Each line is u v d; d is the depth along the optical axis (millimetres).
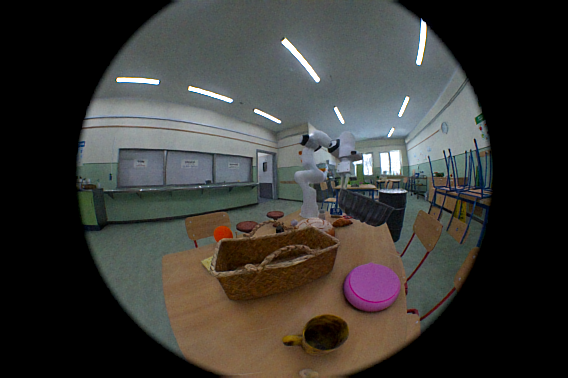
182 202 2146
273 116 3627
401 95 1512
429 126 1608
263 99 2630
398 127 3232
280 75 1795
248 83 1947
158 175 1748
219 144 3020
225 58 1141
